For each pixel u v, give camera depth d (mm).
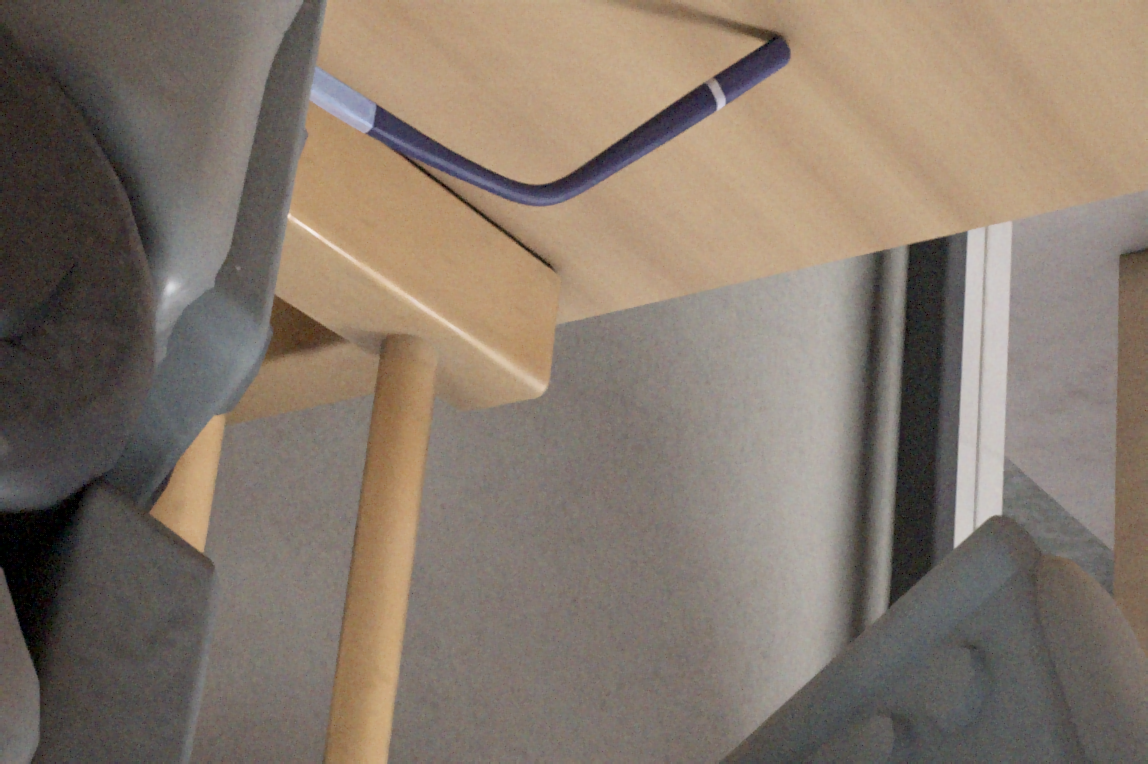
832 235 301
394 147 222
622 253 317
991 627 74
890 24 248
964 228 293
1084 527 3036
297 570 588
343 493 608
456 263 302
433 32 266
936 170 279
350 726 285
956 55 252
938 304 877
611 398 727
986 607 75
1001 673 73
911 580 843
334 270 287
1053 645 72
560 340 706
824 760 79
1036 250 2265
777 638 802
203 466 264
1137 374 2185
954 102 262
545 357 318
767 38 255
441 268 299
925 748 74
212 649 558
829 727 79
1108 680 72
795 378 837
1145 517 2126
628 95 273
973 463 940
